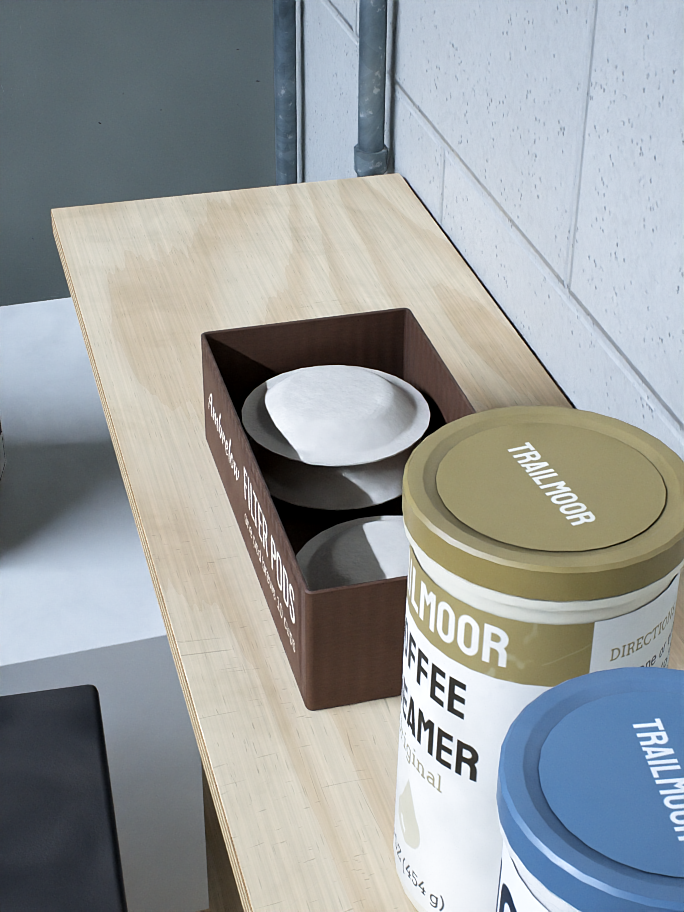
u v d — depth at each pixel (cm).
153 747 105.3
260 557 70.0
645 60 71.1
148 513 76.1
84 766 81.1
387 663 64.4
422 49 101.6
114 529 109.9
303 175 138.5
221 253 98.8
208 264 97.6
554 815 39.9
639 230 74.0
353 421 73.3
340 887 57.2
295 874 57.7
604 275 78.6
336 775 61.8
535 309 88.5
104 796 79.4
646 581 46.5
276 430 74.0
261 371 80.2
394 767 62.2
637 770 41.1
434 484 49.2
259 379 80.4
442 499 48.4
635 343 76.2
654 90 70.6
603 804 40.1
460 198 98.3
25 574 105.7
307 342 80.0
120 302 93.5
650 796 40.4
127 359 88.0
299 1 131.2
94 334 90.3
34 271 143.8
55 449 118.1
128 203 104.8
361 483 74.5
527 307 89.6
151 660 101.4
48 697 85.3
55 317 134.7
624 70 73.3
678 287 70.9
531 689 48.2
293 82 132.4
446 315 92.4
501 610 47.1
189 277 96.2
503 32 87.4
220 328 91.0
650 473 49.6
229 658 67.4
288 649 66.5
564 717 42.7
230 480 75.1
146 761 105.8
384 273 96.8
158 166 141.5
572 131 80.1
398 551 69.0
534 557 45.9
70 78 135.4
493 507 48.1
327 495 74.2
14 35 132.3
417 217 103.3
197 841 111.1
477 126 93.6
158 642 100.8
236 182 144.3
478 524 47.4
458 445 50.9
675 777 40.9
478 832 51.9
